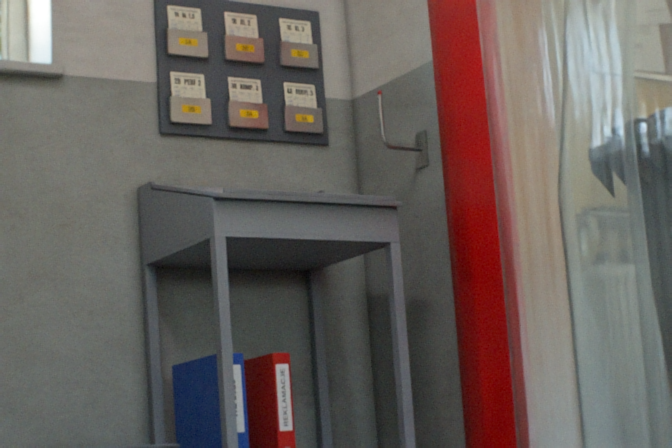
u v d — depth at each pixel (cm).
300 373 423.0
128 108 411.8
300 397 421.5
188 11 426.3
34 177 393.2
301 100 439.8
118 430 391.1
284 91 437.9
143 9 420.4
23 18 421.3
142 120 413.3
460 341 396.1
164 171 413.7
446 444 402.0
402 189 425.6
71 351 388.8
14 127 393.0
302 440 419.0
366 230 389.6
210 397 373.4
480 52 393.2
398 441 422.1
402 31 428.5
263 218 374.3
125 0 418.0
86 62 407.9
